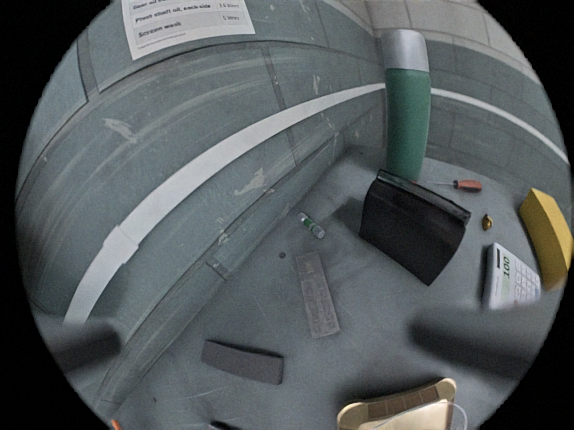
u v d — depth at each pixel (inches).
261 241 9.77
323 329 5.21
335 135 13.32
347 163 13.78
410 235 4.99
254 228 9.00
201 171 5.54
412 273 5.85
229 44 4.10
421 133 7.07
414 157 8.25
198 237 6.35
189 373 4.44
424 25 8.06
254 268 8.45
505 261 3.22
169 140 4.26
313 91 9.25
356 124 16.67
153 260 4.79
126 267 3.81
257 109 6.69
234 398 3.66
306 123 9.79
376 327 4.95
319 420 2.69
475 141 16.36
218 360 4.77
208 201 6.33
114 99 2.04
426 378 2.62
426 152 26.27
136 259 4.17
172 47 2.59
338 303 6.14
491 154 14.61
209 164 5.71
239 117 6.15
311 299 6.22
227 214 7.31
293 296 6.86
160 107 3.51
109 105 1.98
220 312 6.89
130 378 2.82
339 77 11.15
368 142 22.28
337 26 8.33
